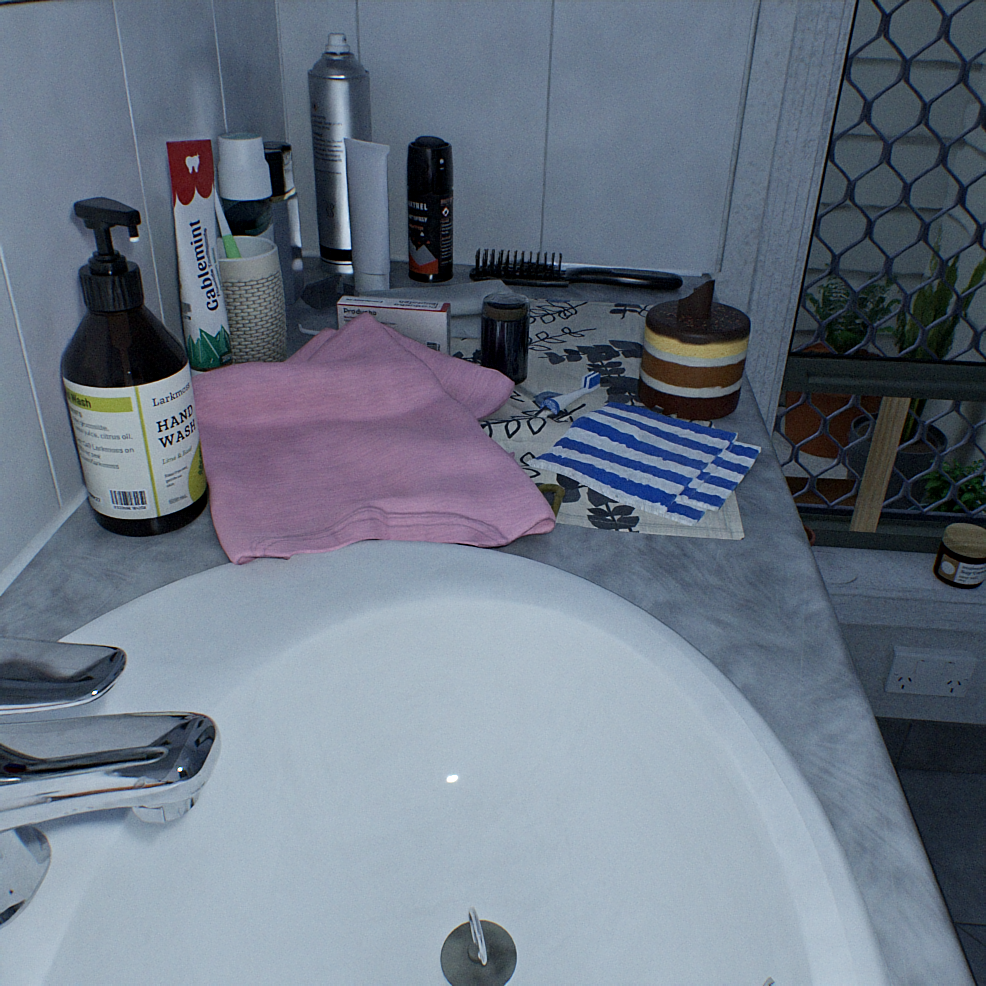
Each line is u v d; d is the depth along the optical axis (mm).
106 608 551
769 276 1116
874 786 451
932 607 1336
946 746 1465
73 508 643
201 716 335
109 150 670
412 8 1011
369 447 687
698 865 471
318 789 531
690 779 483
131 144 703
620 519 649
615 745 533
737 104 1033
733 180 1080
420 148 1007
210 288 752
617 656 522
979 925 1260
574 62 1025
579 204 1099
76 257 634
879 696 1438
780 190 1066
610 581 588
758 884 417
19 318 571
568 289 1070
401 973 485
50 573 579
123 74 686
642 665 510
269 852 502
